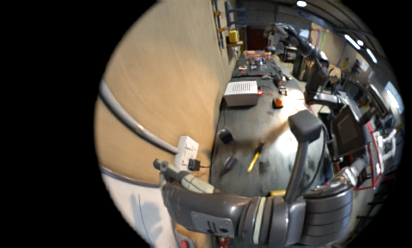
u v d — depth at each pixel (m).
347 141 0.316
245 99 0.585
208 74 0.424
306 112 0.067
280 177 0.387
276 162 0.431
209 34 0.309
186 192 0.057
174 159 0.202
